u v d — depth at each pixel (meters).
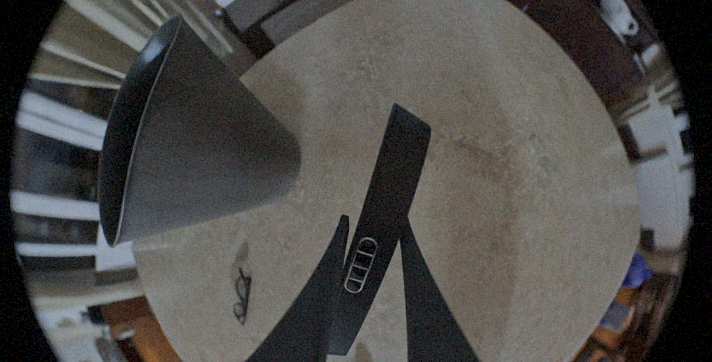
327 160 0.357
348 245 0.331
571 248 0.238
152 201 0.089
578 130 0.259
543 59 0.294
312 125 0.371
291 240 0.350
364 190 0.338
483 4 0.343
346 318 0.106
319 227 0.344
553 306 0.226
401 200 0.097
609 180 0.216
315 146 0.364
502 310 0.260
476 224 0.297
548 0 0.537
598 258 0.202
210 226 0.390
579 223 0.239
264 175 0.239
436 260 0.302
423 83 0.344
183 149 0.107
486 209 0.296
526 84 0.301
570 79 0.270
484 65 0.325
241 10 0.499
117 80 0.250
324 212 0.345
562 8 0.468
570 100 0.269
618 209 0.192
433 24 0.359
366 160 0.344
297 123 0.378
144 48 0.115
